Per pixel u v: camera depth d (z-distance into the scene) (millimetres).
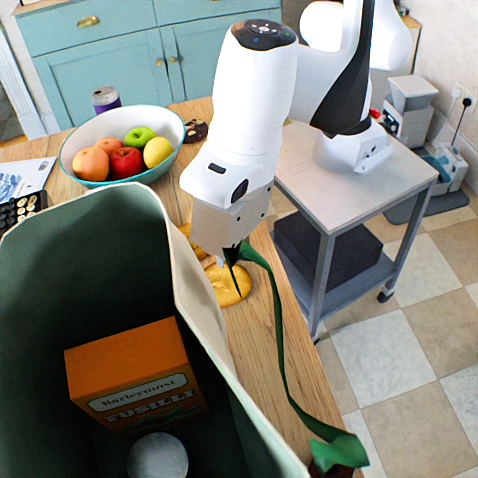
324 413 505
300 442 483
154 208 374
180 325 576
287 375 546
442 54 1747
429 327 1353
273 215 1765
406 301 1433
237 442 487
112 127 887
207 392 535
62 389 451
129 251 443
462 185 1807
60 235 371
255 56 365
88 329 496
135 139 808
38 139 988
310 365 552
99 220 383
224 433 496
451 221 1665
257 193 495
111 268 438
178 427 505
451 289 1445
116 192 378
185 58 1771
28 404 361
